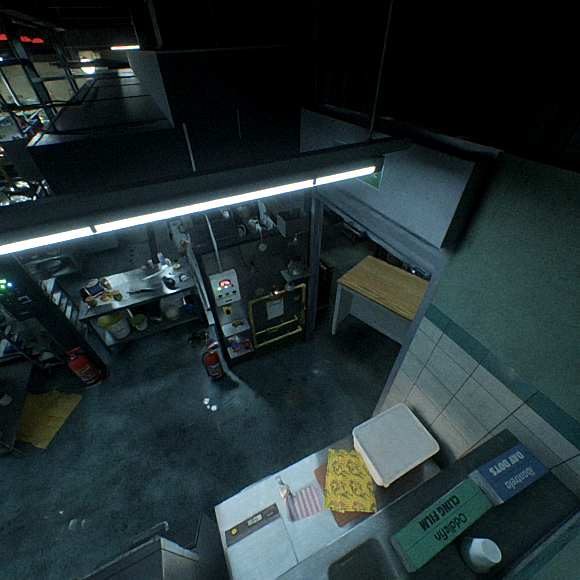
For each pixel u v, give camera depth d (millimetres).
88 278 4584
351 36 1483
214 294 2347
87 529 2180
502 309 1084
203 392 3006
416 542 816
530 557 805
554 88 818
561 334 927
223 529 1504
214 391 3010
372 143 916
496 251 1040
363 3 1330
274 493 1616
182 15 2698
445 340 1394
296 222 2217
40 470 2501
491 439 1091
